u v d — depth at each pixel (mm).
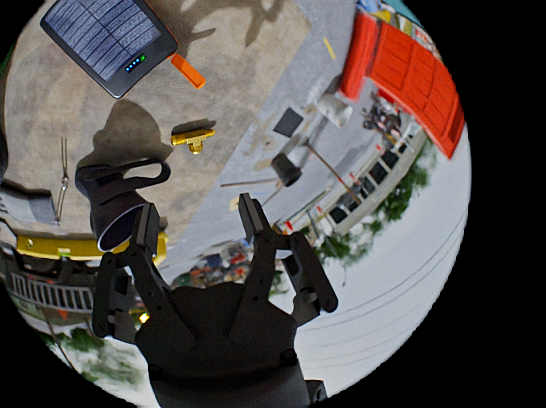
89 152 160
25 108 55
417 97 630
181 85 165
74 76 87
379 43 797
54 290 509
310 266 68
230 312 53
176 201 334
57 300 434
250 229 100
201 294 61
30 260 395
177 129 209
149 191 273
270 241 84
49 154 118
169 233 440
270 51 169
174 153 238
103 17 51
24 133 70
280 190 2821
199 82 116
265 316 50
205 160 281
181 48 130
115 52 85
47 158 118
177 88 165
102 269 61
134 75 111
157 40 96
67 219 207
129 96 143
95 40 64
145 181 205
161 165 237
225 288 64
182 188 310
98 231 125
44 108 80
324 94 1418
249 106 232
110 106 138
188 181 302
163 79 149
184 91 172
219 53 151
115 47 81
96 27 55
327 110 1416
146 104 161
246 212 107
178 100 178
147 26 81
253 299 58
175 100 176
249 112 241
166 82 153
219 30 127
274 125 1507
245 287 61
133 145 192
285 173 1805
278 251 86
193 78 117
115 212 141
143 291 53
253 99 225
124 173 217
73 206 198
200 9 99
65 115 108
